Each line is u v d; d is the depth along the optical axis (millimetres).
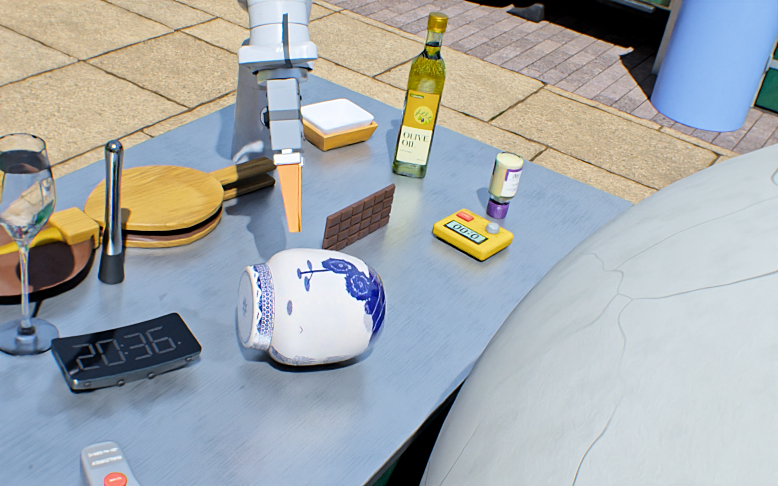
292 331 1170
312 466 1113
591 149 4411
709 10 4572
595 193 1795
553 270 962
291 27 1202
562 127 4563
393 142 1836
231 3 5221
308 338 1176
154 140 1693
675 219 846
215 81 4369
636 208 958
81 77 4184
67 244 1357
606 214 1733
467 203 1685
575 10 6093
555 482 677
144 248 1418
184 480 1065
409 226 1590
